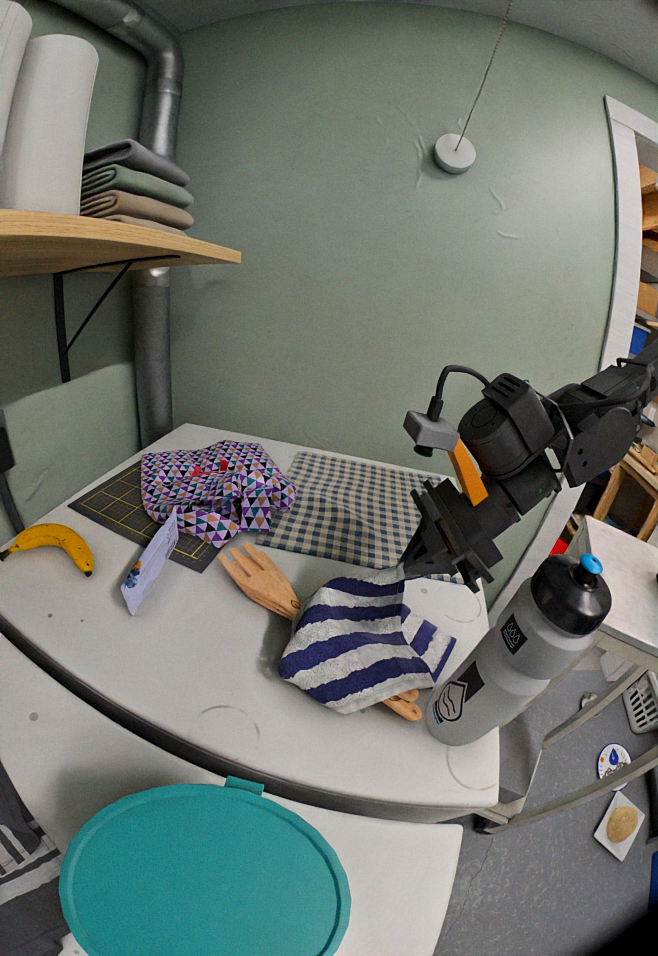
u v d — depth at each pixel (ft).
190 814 0.378
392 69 1.433
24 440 2.007
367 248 2.277
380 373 2.658
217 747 0.757
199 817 0.374
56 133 0.722
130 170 1.241
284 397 3.064
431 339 2.387
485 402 0.829
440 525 0.931
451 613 1.226
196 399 3.417
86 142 1.614
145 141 1.911
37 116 0.634
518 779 1.485
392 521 1.842
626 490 5.178
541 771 1.917
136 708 0.844
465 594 1.317
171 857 0.287
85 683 0.905
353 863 0.398
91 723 0.748
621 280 1.427
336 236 2.319
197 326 3.081
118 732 0.742
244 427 3.344
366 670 0.861
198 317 3.039
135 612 1.210
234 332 2.977
